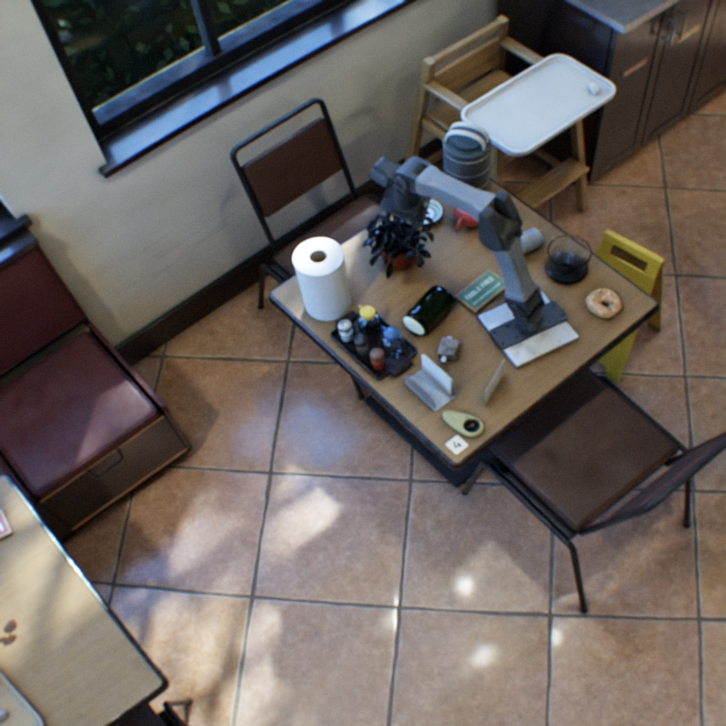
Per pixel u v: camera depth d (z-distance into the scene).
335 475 3.025
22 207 2.456
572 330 2.388
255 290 3.430
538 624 2.712
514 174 3.618
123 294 3.017
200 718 2.645
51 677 2.041
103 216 2.695
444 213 2.641
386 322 2.448
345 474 3.022
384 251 2.466
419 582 2.814
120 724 2.209
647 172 3.574
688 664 2.602
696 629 2.654
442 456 2.259
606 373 3.109
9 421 2.729
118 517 3.005
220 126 2.745
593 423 2.532
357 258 2.584
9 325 2.624
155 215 2.844
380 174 2.214
